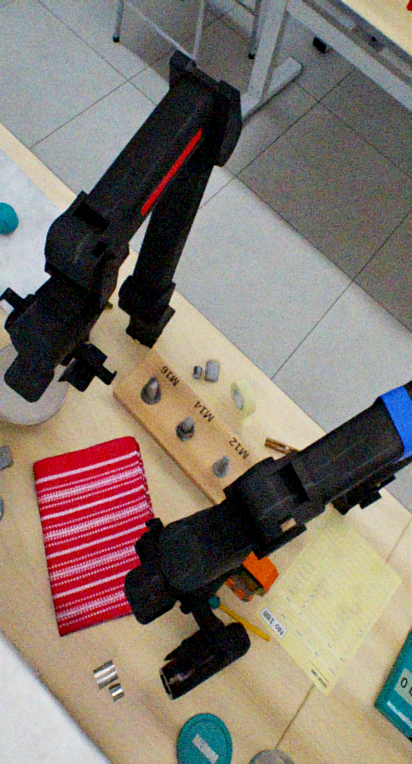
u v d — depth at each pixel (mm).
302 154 2353
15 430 889
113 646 796
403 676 822
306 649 841
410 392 552
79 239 574
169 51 2448
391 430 547
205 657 629
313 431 983
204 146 713
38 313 600
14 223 996
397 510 955
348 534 922
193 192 756
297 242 2166
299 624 853
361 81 2603
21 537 829
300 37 2646
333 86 2554
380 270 2187
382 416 552
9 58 2262
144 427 915
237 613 843
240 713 792
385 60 1943
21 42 2308
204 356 1001
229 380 992
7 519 836
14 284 978
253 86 2334
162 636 812
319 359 1979
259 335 1973
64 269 589
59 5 2434
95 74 2314
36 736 509
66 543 828
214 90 642
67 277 622
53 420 906
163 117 629
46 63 2288
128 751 750
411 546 934
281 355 1958
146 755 752
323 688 824
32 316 597
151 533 686
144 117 2272
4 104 2166
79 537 834
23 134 2126
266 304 2029
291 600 865
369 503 822
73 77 2286
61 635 777
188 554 542
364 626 870
